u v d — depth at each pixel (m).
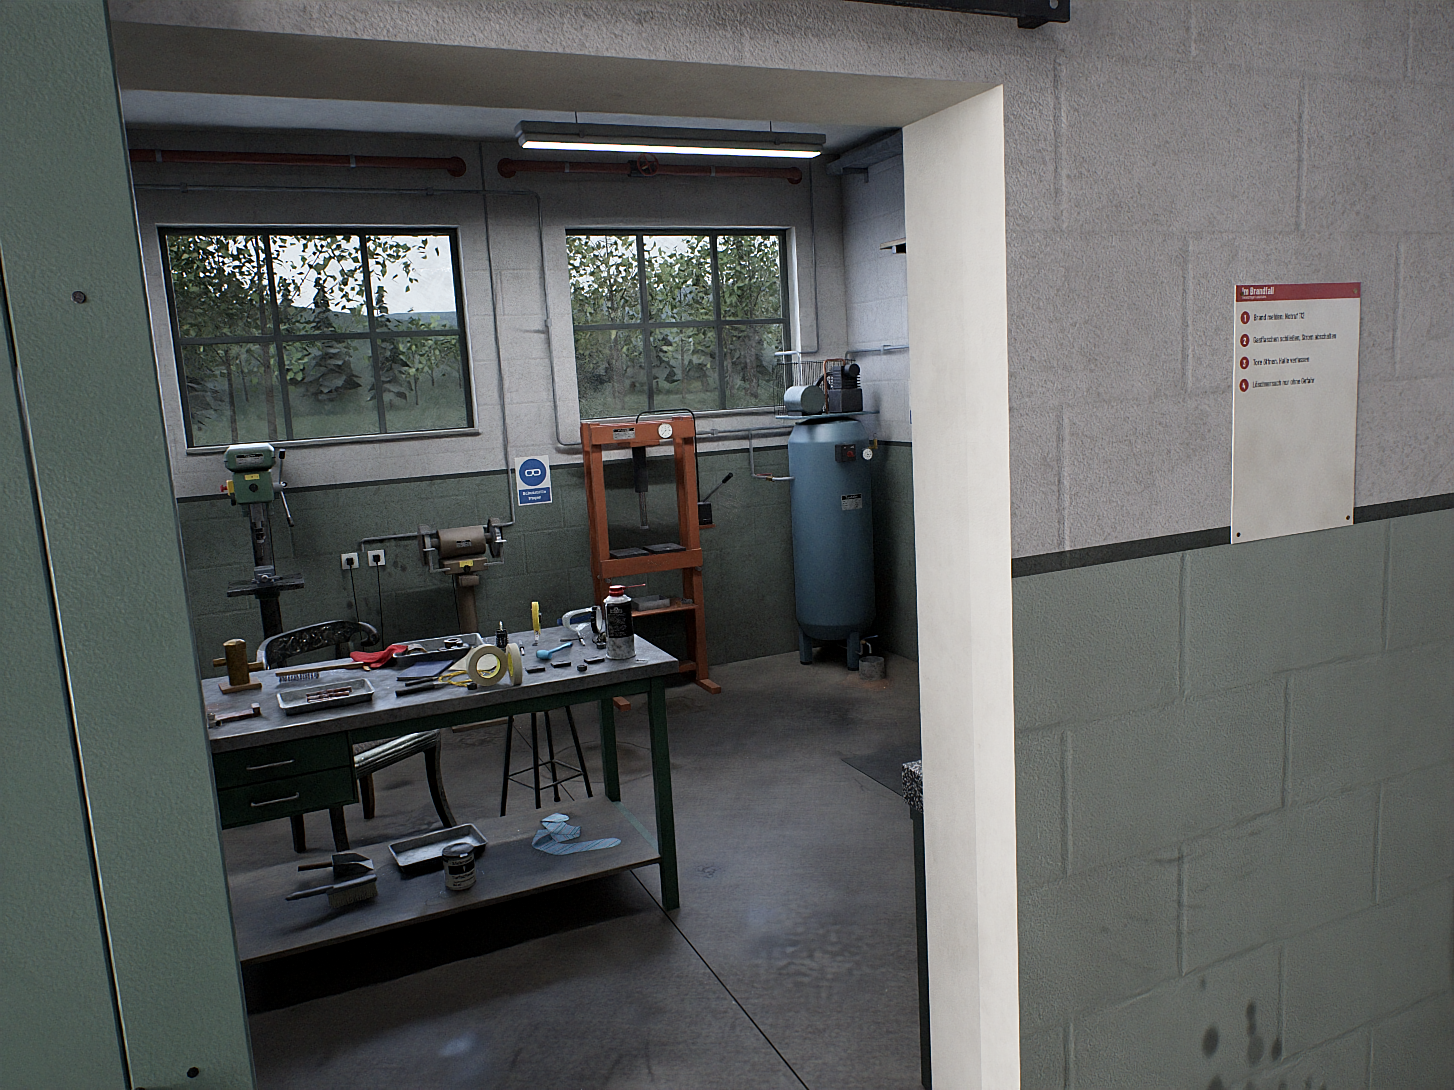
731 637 6.813
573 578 6.334
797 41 1.329
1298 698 1.857
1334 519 1.837
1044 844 1.653
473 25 1.170
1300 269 1.737
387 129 5.454
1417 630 1.971
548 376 6.131
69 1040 1.058
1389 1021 2.076
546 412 6.151
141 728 1.052
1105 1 1.515
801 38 1.331
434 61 1.217
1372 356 1.833
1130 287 1.595
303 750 3.111
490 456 6.048
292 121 5.194
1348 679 1.906
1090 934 1.717
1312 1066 1.993
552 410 6.164
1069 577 1.611
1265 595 1.793
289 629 5.714
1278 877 1.891
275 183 5.438
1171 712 1.734
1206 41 1.600
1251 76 1.645
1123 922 1.744
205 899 1.095
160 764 1.063
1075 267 1.548
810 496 6.327
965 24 1.425
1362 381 1.830
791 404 6.376
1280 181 1.696
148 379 1.020
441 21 1.156
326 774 3.145
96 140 0.980
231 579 5.568
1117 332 1.595
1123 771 1.705
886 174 6.283
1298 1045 1.969
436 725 3.267
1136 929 1.759
